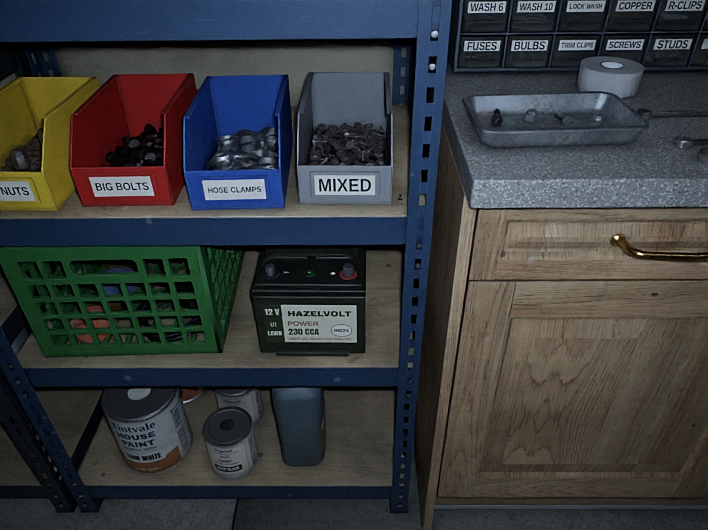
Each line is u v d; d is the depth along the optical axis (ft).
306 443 4.014
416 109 2.353
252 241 2.780
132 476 4.148
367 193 2.729
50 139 2.696
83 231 2.752
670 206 2.275
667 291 2.709
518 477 3.659
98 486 4.091
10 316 3.541
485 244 2.552
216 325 3.291
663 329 2.879
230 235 2.759
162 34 2.194
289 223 2.715
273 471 4.169
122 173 2.682
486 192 2.242
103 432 4.467
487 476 3.660
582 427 3.344
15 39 2.210
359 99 3.249
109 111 3.100
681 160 2.333
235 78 3.141
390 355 3.395
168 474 4.158
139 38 2.204
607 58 3.064
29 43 3.611
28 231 2.755
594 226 2.516
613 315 2.804
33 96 3.220
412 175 2.538
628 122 2.529
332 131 3.219
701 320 2.853
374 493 4.117
